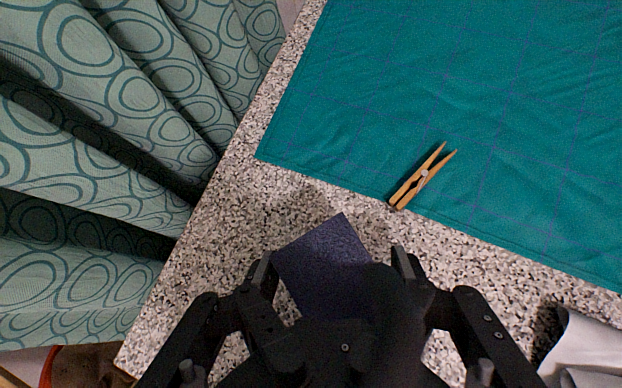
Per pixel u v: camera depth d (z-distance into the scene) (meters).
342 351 0.118
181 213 0.392
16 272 0.222
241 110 0.500
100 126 0.309
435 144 0.278
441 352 0.230
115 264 0.315
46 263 0.242
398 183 0.271
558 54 0.288
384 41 0.317
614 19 0.293
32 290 0.240
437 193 0.264
